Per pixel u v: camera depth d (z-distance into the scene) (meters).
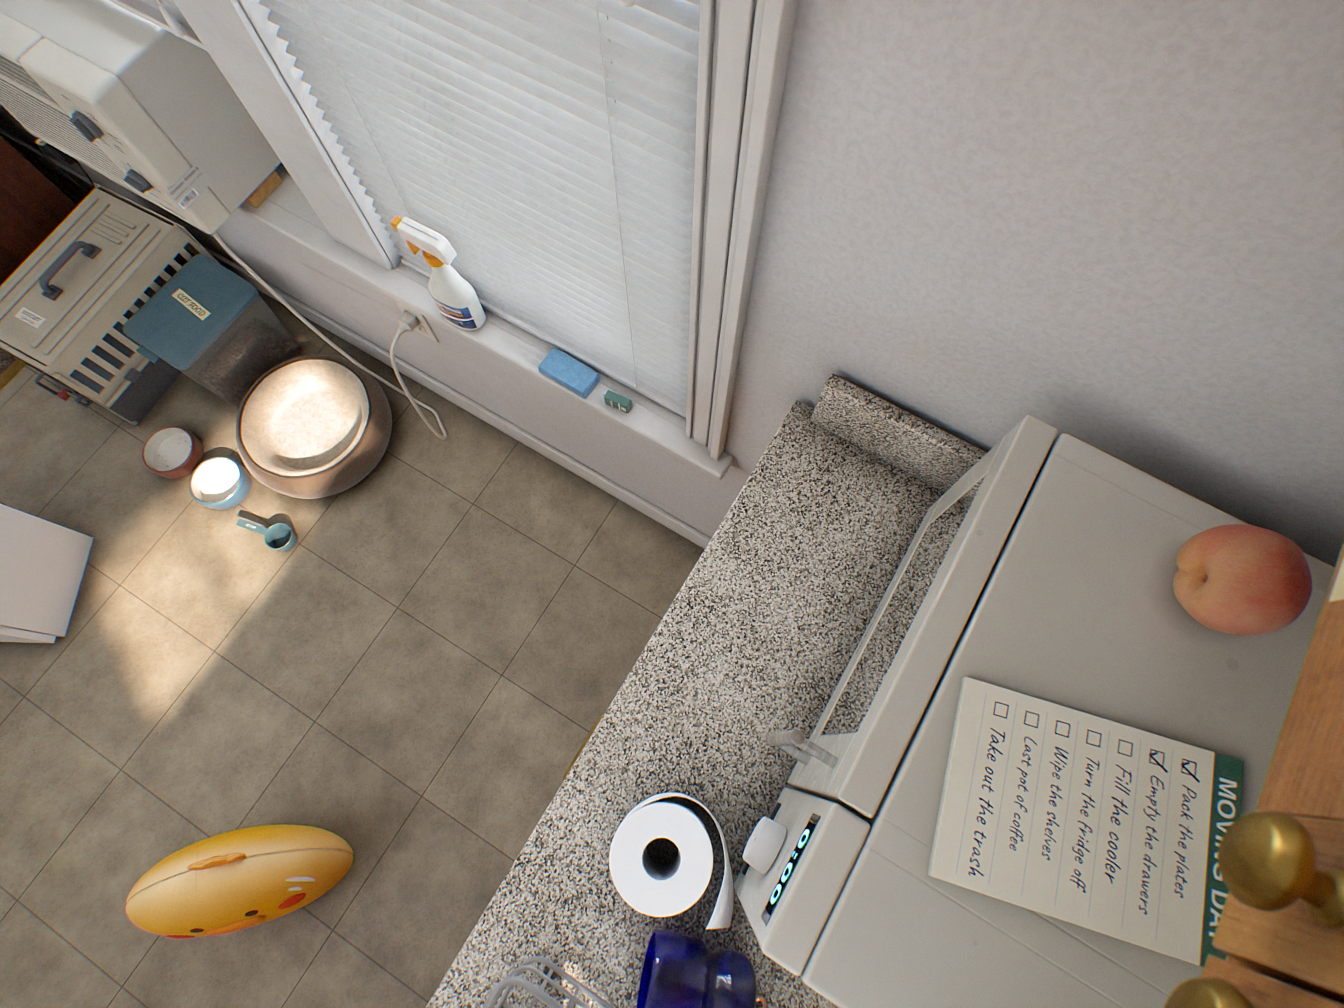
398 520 1.836
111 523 1.837
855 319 0.747
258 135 1.321
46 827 1.614
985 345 0.677
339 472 1.766
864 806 0.529
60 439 1.910
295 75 0.977
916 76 0.493
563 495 1.855
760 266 0.758
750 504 0.887
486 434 1.910
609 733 0.804
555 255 1.011
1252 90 0.397
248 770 1.650
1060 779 0.526
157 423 1.924
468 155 0.930
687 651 0.832
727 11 0.513
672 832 0.688
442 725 1.679
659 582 1.783
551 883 0.757
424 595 1.775
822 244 0.680
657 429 1.241
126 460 1.891
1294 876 0.239
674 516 1.748
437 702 1.695
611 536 1.820
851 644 0.833
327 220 1.297
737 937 0.741
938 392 0.776
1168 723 0.545
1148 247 0.507
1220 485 0.665
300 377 1.868
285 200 1.396
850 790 0.533
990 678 0.555
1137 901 0.501
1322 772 0.284
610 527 1.828
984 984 0.492
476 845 1.599
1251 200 0.444
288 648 1.736
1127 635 0.565
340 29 0.834
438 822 1.614
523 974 0.731
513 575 1.790
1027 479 0.608
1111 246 0.521
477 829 1.609
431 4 0.724
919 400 0.806
